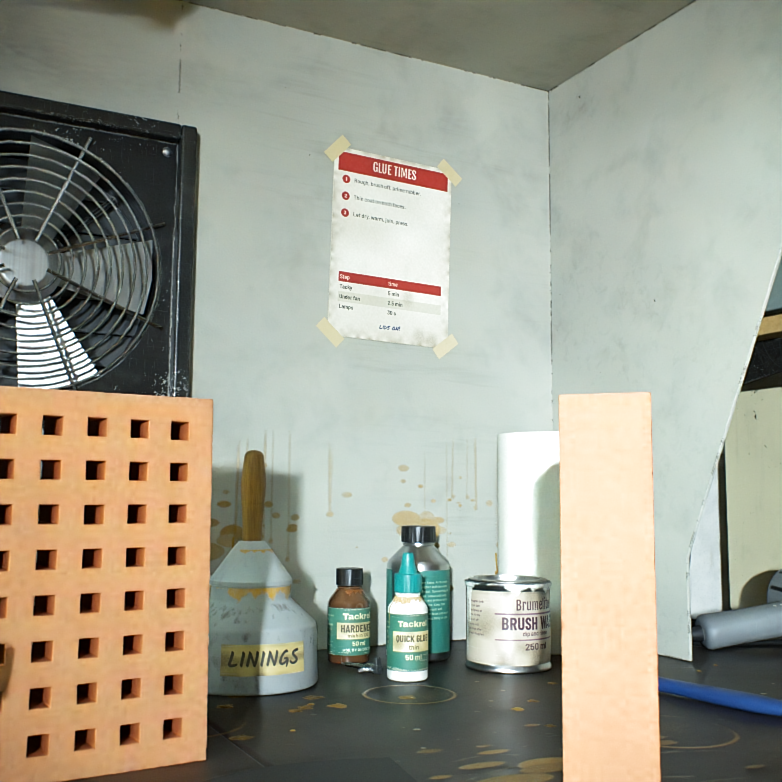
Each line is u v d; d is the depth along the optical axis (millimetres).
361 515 1007
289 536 967
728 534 1265
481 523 1074
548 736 625
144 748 543
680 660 927
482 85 1137
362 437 1016
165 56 958
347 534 997
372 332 1033
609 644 522
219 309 957
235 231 974
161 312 929
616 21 1008
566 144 1143
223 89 983
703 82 947
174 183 949
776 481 1201
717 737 626
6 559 520
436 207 1087
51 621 522
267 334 978
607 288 1059
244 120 991
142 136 935
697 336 934
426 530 927
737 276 893
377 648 986
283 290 992
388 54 1080
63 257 907
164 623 556
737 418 1263
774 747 602
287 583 794
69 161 923
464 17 1002
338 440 1003
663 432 967
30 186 898
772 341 1241
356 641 889
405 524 1028
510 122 1150
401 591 819
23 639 514
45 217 907
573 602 529
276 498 965
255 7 985
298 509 975
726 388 897
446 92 1112
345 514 998
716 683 811
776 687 796
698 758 575
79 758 524
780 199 854
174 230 944
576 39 1048
